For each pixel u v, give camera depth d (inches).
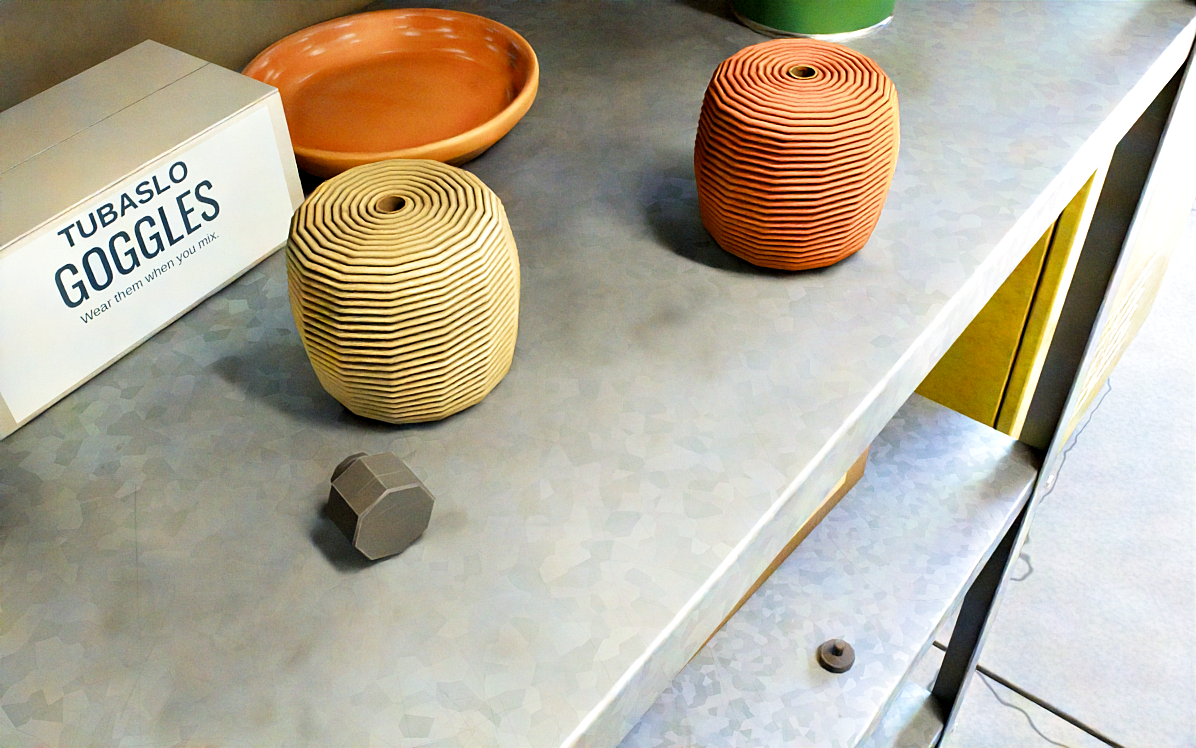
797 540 35.59
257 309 19.32
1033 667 55.57
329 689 13.83
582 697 13.65
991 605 42.87
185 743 13.35
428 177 16.50
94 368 18.04
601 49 25.87
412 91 23.91
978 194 21.16
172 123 18.25
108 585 15.10
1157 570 59.58
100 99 18.95
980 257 19.74
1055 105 23.47
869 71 18.41
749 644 33.36
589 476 16.28
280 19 26.91
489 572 15.07
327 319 15.67
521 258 20.13
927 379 44.73
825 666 32.55
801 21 25.47
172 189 17.95
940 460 38.45
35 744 13.39
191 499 16.19
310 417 17.34
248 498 16.17
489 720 13.46
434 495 16.10
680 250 20.16
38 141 18.01
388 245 15.32
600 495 16.00
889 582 34.82
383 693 13.77
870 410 17.40
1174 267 78.43
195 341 18.76
